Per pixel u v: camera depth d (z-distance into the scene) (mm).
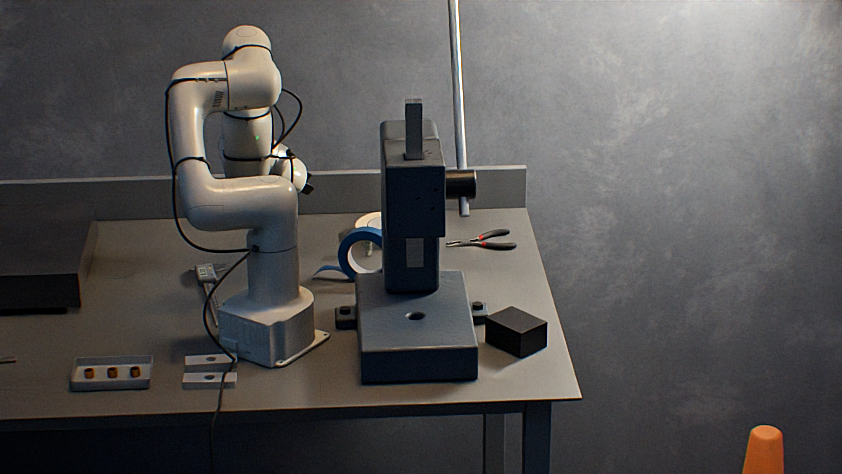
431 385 2826
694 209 3548
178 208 3410
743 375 3705
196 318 3040
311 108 3413
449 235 3341
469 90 3419
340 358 2908
